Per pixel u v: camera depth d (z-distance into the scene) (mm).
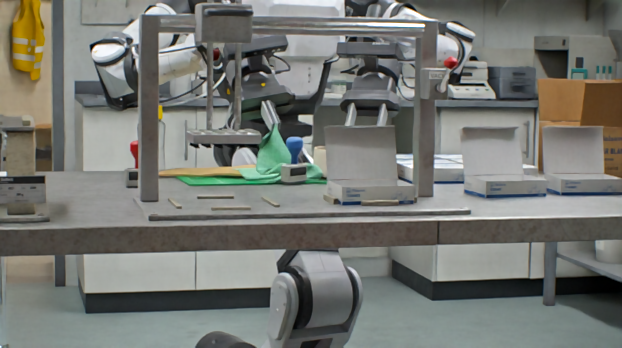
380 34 1836
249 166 2311
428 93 1826
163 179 2177
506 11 5657
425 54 1857
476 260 5071
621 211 1805
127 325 4592
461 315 4840
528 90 5154
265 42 2193
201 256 4791
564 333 4530
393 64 2316
